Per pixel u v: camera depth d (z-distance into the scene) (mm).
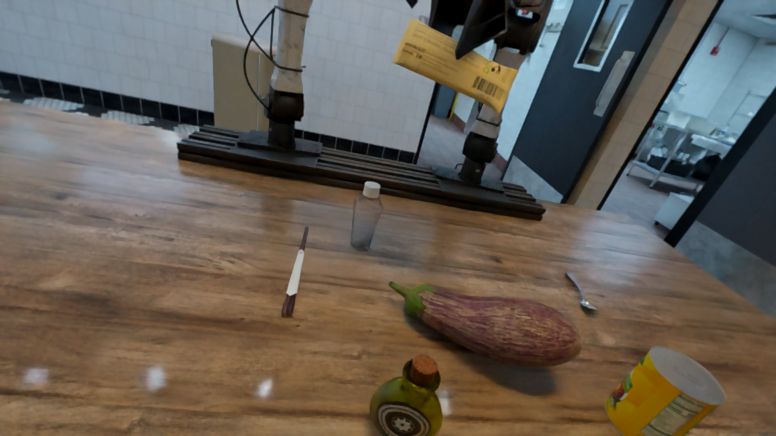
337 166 846
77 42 2568
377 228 705
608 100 2191
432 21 436
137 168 694
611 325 597
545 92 2928
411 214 799
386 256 624
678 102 6259
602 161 2450
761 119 2470
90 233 498
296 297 483
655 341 585
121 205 574
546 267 726
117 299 410
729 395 509
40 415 289
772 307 2207
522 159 3134
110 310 395
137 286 434
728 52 6542
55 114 831
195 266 490
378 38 2719
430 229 755
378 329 466
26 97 2656
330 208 734
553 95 2804
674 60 2121
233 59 2183
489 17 415
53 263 434
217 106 2377
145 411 312
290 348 407
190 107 2876
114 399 314
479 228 817
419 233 728
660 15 1909
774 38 6199
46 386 310
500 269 675
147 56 2655
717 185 2701
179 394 332
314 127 3044
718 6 1971
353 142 3136
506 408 403
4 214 490
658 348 406
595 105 2303
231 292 463
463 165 925
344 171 828
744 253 2408
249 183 748
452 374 428
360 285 537
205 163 783
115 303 405
